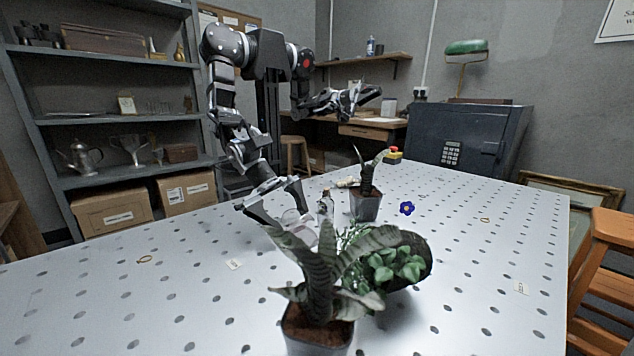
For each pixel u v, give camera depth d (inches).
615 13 45.48
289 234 9.89
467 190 31.21
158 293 13.96
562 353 11.22
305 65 34.00
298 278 15.39
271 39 28.67
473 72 64.51
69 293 13.79
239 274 15.60
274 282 15.01
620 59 46.38
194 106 77.88
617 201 49.36
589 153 52.18
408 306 13.53
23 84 52.58
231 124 20.69
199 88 77.76
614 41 46.42
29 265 15.90
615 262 52.99
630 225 28.49
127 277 15.10
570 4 49.44
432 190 30.89
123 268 15.85
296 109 39.13
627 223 28.95
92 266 15.96
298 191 20.69
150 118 60.19
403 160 45.51
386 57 73.92
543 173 58.57
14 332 11.51
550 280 15.97
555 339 11.87
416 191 30.41
